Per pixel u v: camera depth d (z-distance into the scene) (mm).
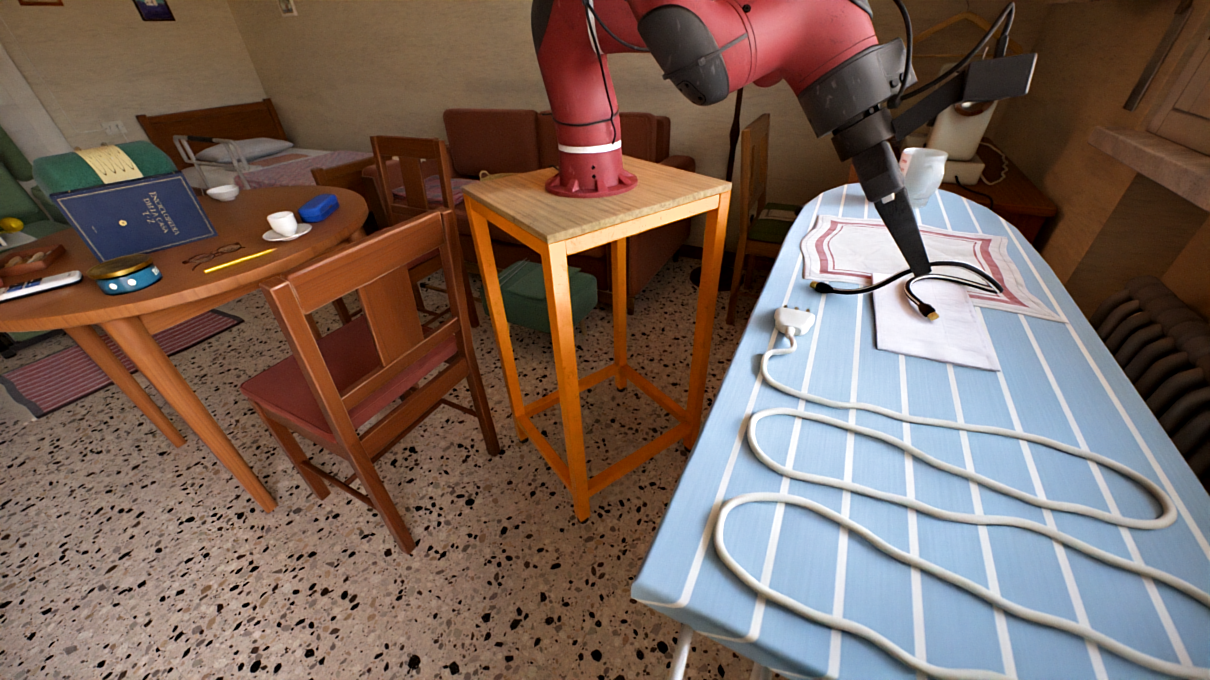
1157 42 885
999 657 238
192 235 1152
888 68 429
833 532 302
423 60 2837
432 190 2461
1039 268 604
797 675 244
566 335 861
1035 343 465
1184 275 853
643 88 2292
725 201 955
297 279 714
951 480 331
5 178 2285
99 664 999
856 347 474
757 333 504
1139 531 291
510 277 1877
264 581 1145
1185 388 663
